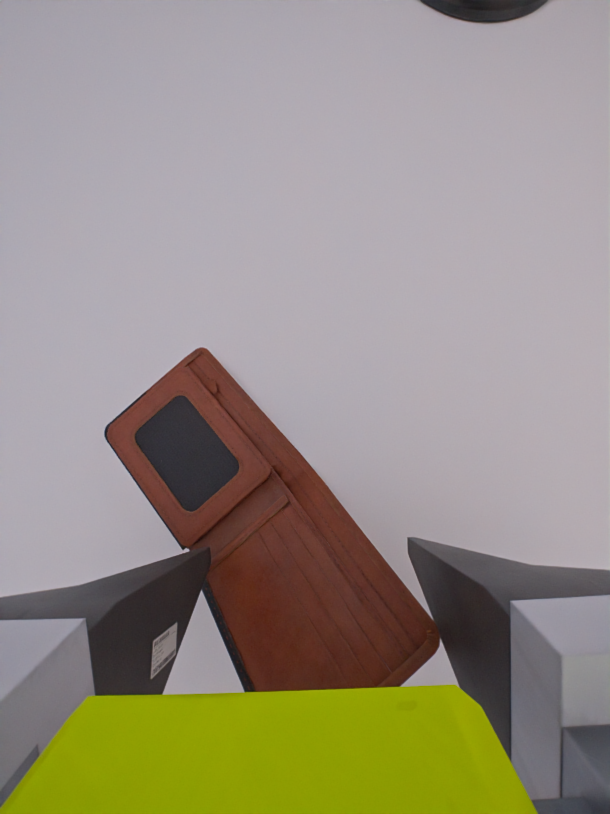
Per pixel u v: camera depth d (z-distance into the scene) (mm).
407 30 168
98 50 169
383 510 131
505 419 136
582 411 136
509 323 143
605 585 57
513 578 63
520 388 138
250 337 143
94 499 134
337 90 162
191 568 97
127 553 130
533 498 131
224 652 124
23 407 140
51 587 129
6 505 134
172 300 146
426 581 93
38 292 148
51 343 144
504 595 56
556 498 131
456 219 151
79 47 169
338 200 153
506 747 54
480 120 159
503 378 139
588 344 141
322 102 162
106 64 167
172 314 145
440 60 165
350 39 167
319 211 152
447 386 139
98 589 69
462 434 136
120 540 131
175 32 170
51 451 137
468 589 66
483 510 131
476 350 141
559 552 128
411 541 107
